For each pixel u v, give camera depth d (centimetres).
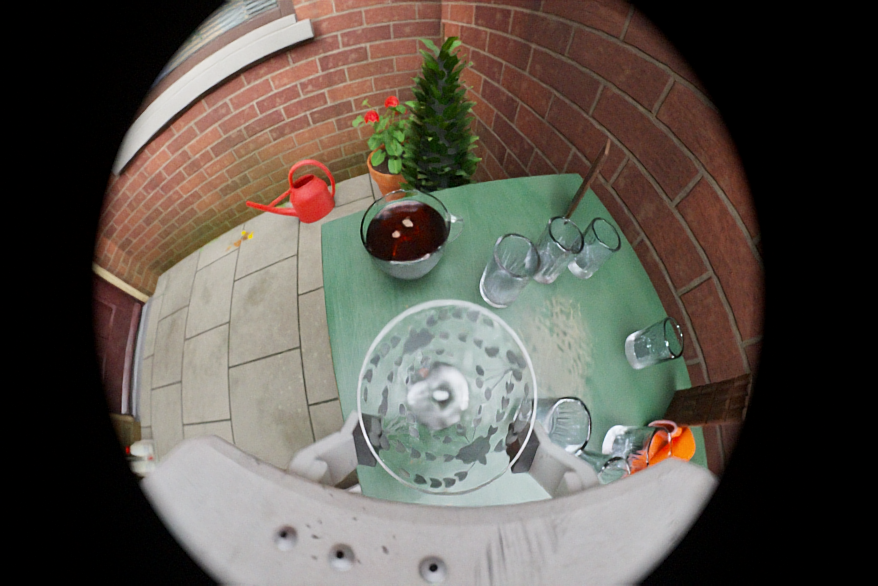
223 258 97.5
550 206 29.4
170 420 58.8
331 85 68.8
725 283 12.9
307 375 74.5
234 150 70.8
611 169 28.5
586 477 5.2
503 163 62.7
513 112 48.1
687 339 20.2
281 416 67.7
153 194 56.0
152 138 37.9
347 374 20.3
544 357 20.8
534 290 23.8
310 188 89.4
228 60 36.7
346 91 73.8
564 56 25.4
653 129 17.6
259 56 42.5
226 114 55.4
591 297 23.5
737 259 10.6
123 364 57.1
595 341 21.3
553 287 24.0
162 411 59.6
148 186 51.0
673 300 22.5
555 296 23.5
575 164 36.4
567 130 34.5
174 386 66.4
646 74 13.9
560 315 22.6
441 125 39.9
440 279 24.4
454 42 28.6
